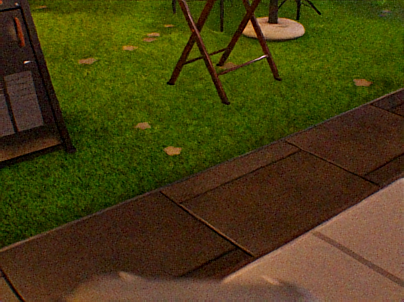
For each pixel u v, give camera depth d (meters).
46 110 1.810
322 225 0.883
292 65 2.890
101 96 2.450
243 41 3.342
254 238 1.465
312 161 1.883
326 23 3.782
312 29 3.634
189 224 1.529
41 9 4.285
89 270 1.325
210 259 1.381
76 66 2.862
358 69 2.837
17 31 1.631
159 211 1.591
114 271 1.325
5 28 1.600
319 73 2.774
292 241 0.844
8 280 1.274
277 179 1.768
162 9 4.211
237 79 2.680
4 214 1.550
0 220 1.516
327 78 2.702
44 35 3.508
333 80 2.674
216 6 4.309
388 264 0.772
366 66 2.894
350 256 0.794
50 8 4.312
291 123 2.192
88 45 3.274
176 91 2.538
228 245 1.437
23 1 1.600
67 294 1.233
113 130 2.118
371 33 3.558
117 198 1.669
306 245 0.827
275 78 2.657
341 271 0.761
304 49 3.176
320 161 1.883
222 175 1.793
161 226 1.518
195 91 2.530
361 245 0.819
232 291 0.206
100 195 1.662
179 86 2.589
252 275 0.761
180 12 4.094
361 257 0.791
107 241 1.445
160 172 1.827
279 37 3.298
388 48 3.244
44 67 1.738
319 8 4.261
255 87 2.590
